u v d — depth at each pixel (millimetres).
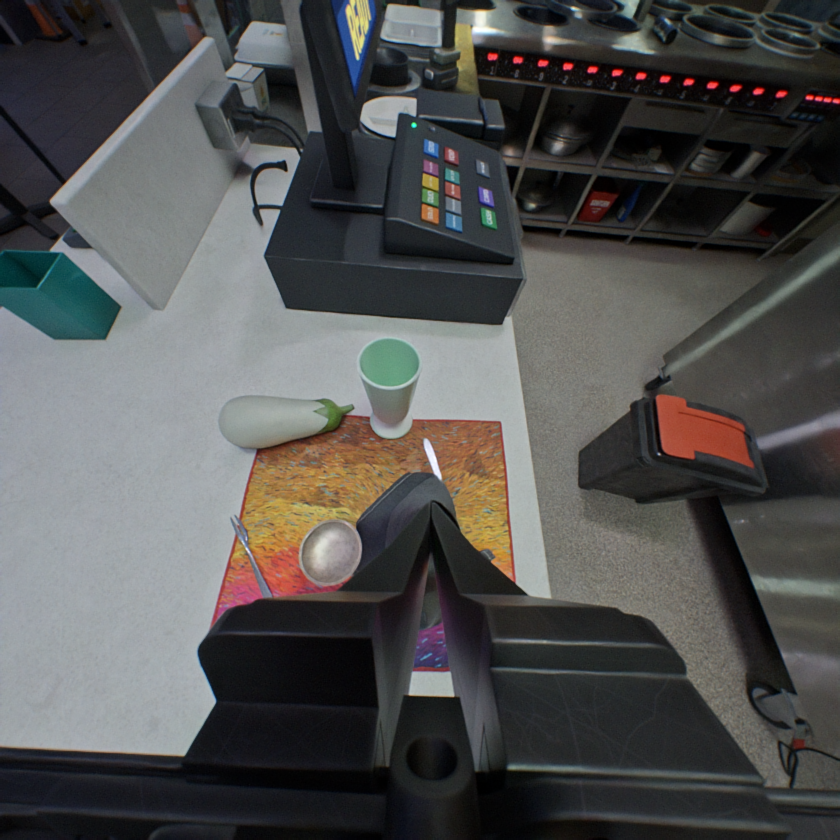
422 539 91
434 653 337
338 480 412
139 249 461
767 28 1542
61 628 322
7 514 365
